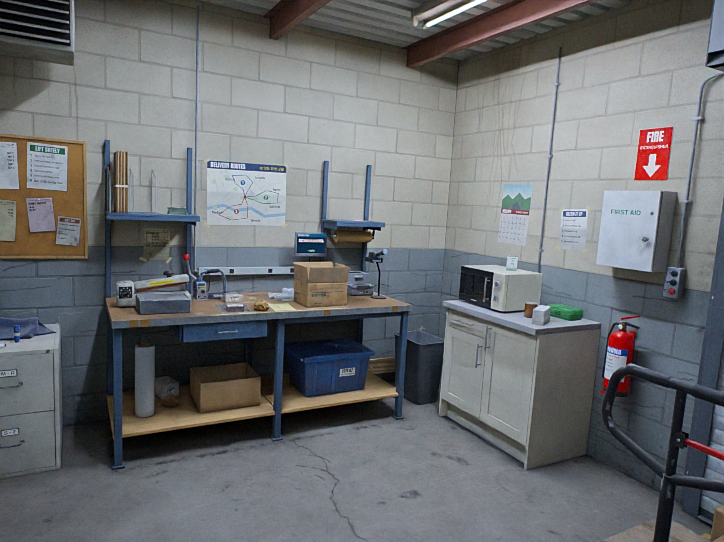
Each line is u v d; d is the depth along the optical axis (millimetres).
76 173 3361
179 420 3254
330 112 4135
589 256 3493
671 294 2948
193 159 3696
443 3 3221
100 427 3543
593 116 3452
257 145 3899
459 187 4663
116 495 2763
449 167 4754
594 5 3277
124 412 3327
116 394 2978
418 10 3434
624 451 3288
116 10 3349
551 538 2598
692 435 2916
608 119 3355
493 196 4286
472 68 4489
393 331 4714
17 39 2659
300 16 3335
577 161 3566
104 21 3327
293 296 3812
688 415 2941
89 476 2932
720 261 2716
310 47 3985
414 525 2644
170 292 3371
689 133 2914
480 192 4422
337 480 3032
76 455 3154
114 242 3532
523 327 3216
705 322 2854
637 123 3182
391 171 4472
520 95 4010
